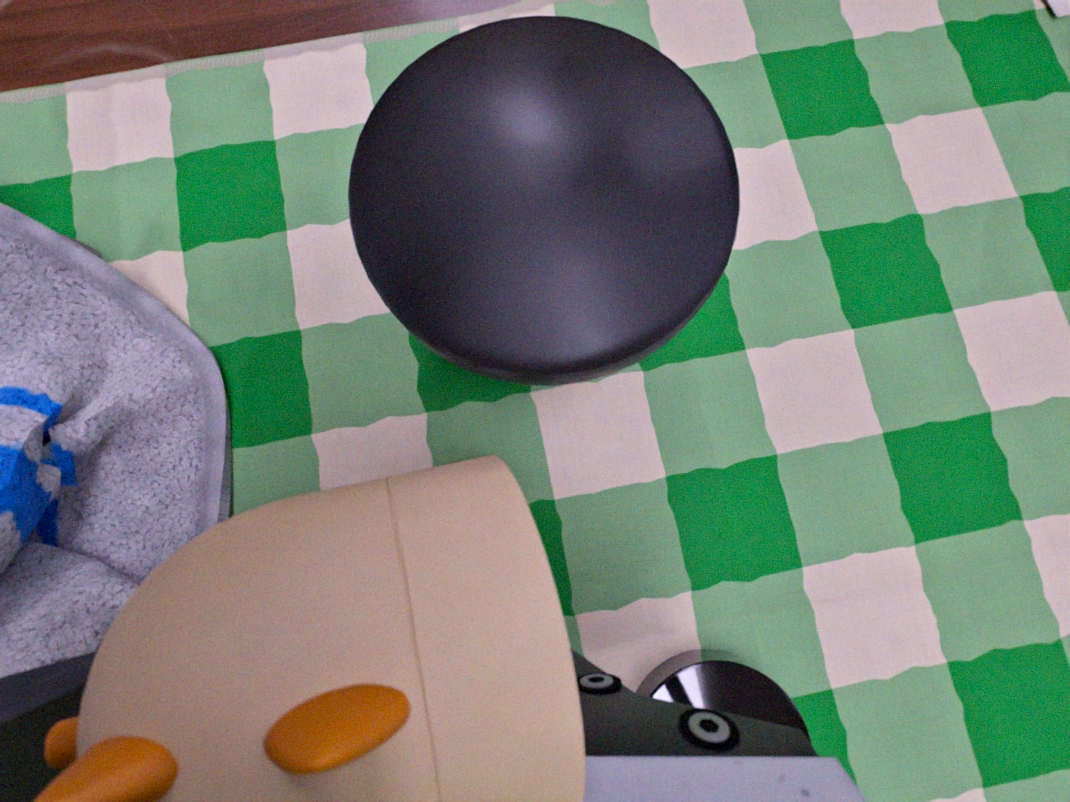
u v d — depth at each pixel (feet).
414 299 0.369
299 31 0.641
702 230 0.378
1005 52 0.639
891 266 0.595
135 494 0.535
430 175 0.384
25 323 0.503
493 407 0.566
